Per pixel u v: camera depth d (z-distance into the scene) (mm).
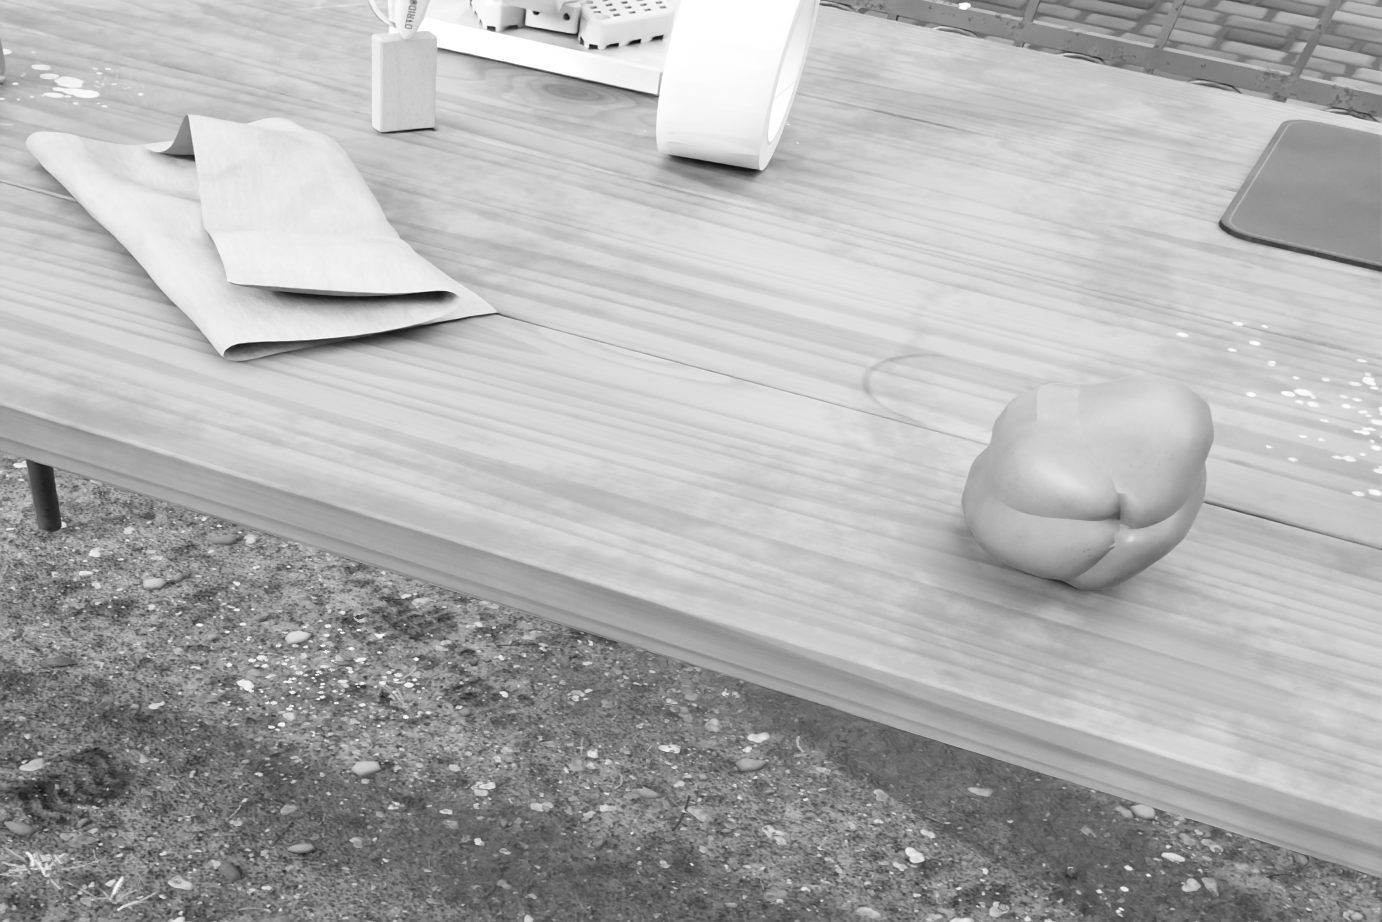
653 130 763
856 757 1486
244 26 820
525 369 579
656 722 1498
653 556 497
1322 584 519
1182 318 659
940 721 474
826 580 496
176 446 520
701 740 1485
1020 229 713
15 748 1396
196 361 562
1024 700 460
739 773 1455
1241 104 866
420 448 532
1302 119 857
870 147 771
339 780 1402
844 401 582
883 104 817
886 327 629
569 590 493
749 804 1426
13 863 1296
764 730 1504
